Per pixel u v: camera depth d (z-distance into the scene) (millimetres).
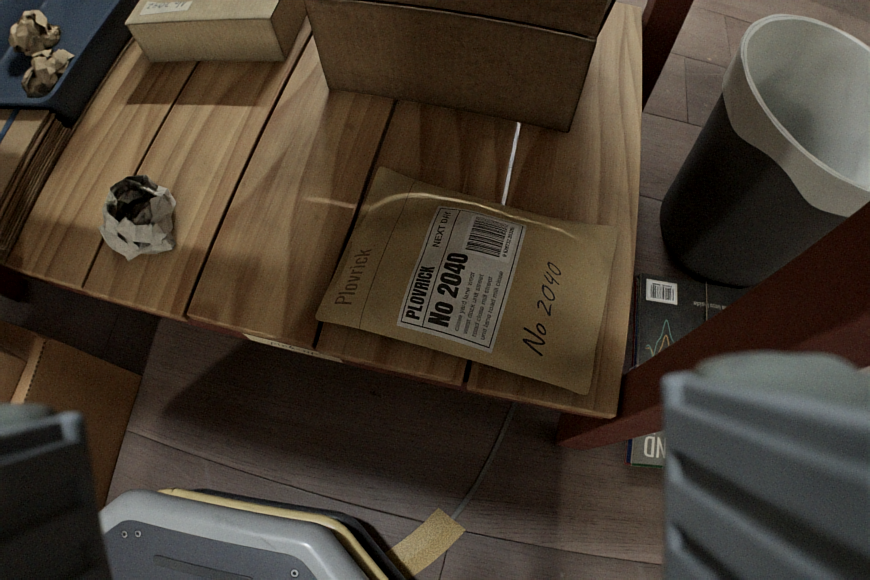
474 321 422
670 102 891
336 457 693
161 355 754
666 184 827
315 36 478
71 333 773
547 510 656
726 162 560
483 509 661
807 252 191
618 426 442
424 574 633
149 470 691
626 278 461
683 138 861
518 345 423
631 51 564
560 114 495
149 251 483
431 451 692
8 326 534
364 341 450
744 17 985
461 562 637
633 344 727
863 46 495
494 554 639
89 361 611
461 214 453
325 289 468
